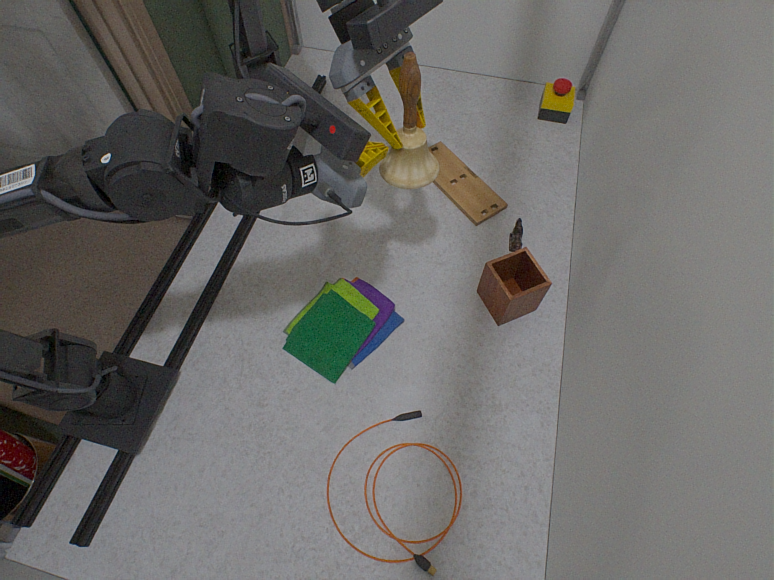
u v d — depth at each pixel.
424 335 0.803
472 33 1.074
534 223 0.923
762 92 0.373
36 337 0.582
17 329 1.665
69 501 0.676
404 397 0.749
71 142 1.633
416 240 0.904
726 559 0.295
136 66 1.306
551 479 0.685
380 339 0.789
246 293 0.848
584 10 0.970
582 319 0.720
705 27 0.510
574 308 0.779
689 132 0.490
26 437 1.008
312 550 0.642
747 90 0.395
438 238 0.906
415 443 0.706
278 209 0.946
